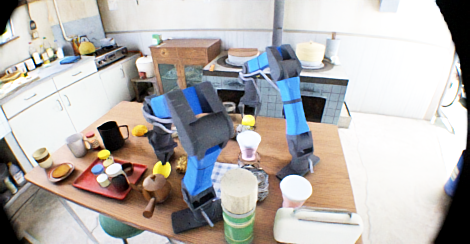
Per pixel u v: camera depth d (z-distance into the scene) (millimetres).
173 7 2400
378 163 1713
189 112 361
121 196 702
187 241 574
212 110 382
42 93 1639
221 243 563
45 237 1224
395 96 2209
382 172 1623
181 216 626
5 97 1320
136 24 2646
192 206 562
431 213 1240
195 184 502
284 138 951
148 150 917
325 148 880
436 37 1753
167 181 688
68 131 1938
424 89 2061
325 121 1883
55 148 1815
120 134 919
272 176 763
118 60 2546
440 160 1661
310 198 674
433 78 1968
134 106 1282
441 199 1316
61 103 1832
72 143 839
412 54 1931
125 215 643
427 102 2117
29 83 1526
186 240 574
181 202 683
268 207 655
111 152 913
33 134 1597
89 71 2094
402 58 1986
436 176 1514
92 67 2123
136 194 715
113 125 938
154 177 654
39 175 791
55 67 1861
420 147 1841
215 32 2428
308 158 735
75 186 729
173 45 2254
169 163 843
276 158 842
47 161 816
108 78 2385
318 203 655
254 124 1058
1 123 1301
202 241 569
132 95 2830
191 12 2377
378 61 2082
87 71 2070
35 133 1614
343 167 781
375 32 1949
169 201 688
